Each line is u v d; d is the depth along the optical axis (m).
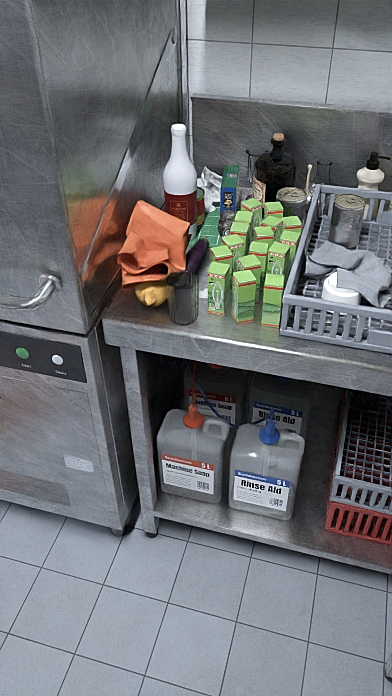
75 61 0.977
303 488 1.773
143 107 1.298
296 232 1.311
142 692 1.508
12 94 0.910
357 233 1.414
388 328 1.220
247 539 1.825
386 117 1.481
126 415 1.562
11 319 1.250
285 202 1.419
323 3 1.374
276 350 1.152
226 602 1.679
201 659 1.565
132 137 1.266
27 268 1.141
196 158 1.696
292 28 1.426
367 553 1.612
